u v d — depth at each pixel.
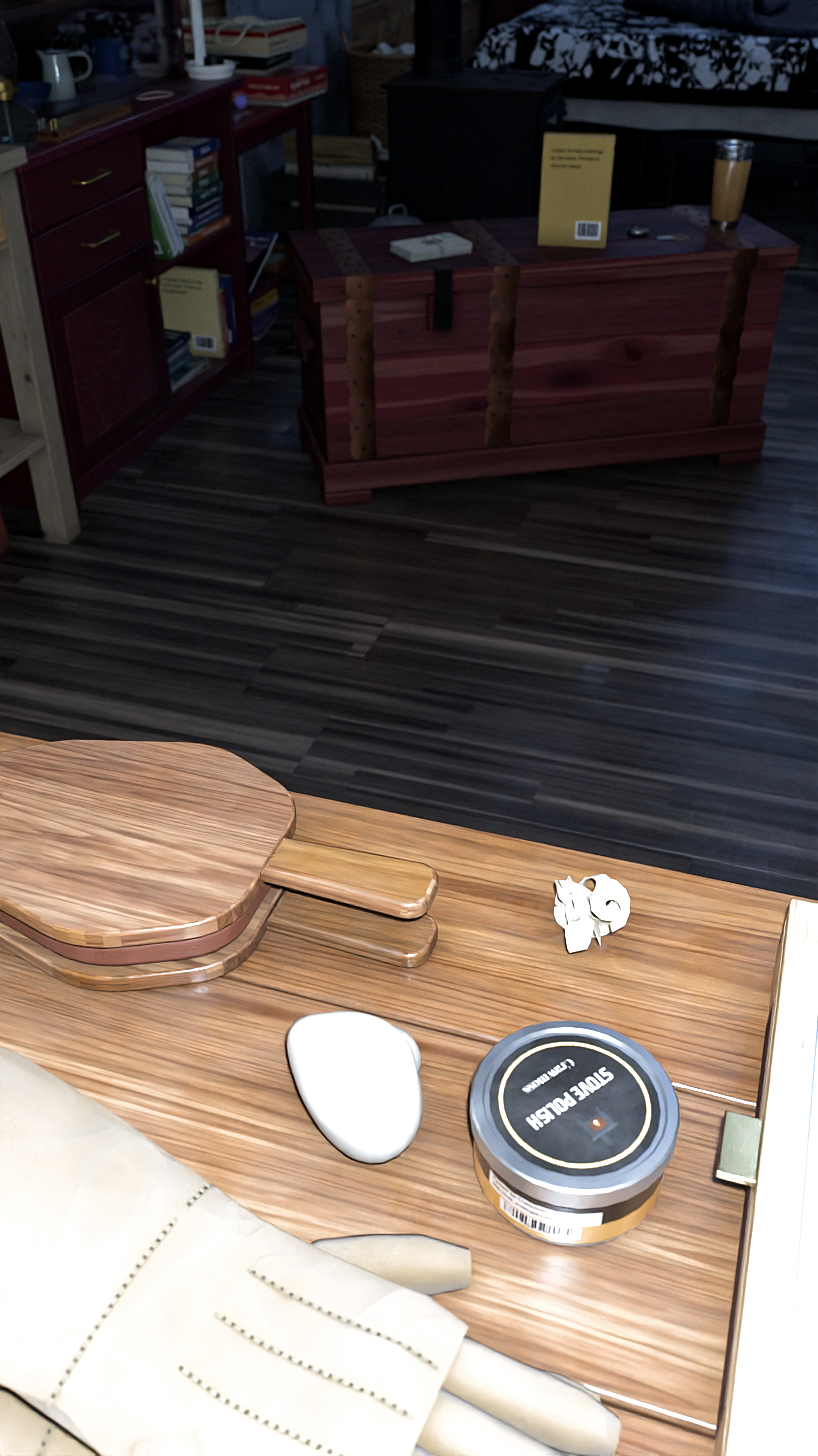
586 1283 0.506
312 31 4.447
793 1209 0.477
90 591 2.571
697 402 2.943
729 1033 0.610
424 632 2.435
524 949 0.656
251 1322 0.437
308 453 3.128
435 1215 0.531
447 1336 0.441
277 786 0.700
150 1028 0.615
